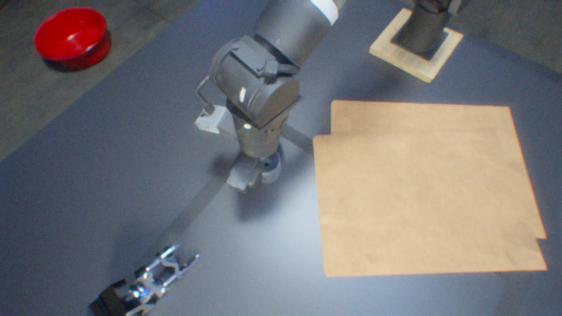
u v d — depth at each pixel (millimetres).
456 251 440
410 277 428
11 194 501
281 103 277
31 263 453
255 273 437
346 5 663
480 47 604
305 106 555
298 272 436
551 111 534
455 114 536
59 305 428
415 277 428
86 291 435
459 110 539
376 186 484
